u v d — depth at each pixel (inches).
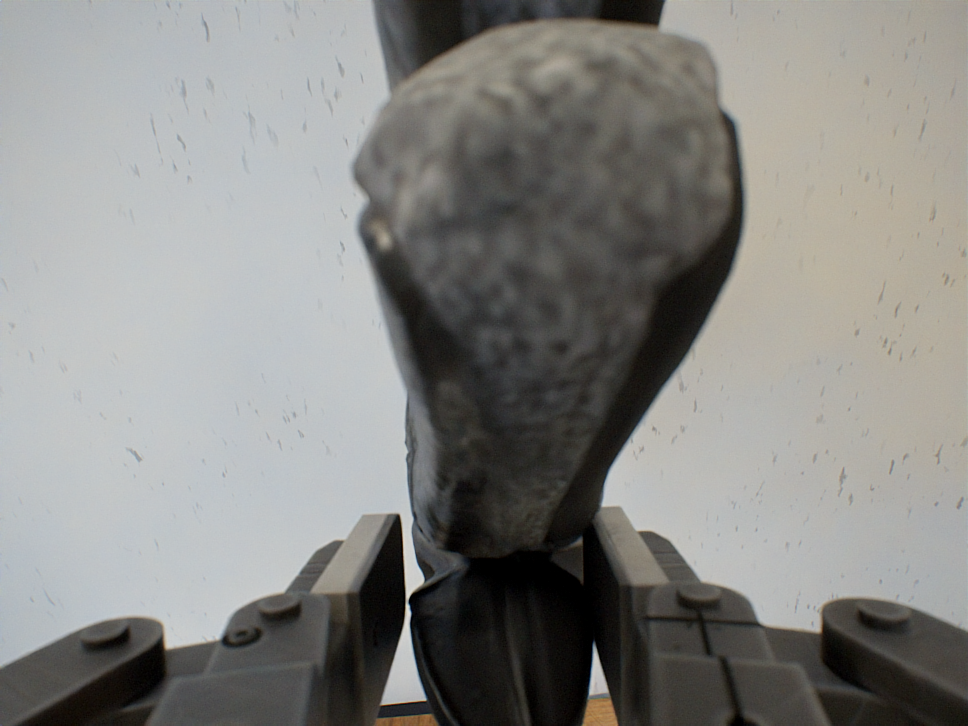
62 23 12.55
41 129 13.38
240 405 16.51
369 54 13.02
